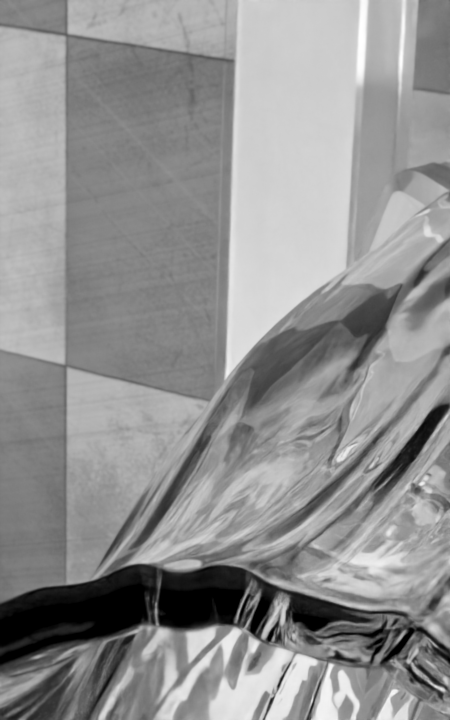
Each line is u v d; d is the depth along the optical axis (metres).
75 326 1.876
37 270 1.880
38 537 1.975
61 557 1.967
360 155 0.579
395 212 0.528
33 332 1.904
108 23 1.762
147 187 1.790
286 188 0.592
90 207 1.828
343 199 0.583
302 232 0.594
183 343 1.819
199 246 1.780
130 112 1.776
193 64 1.729
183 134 1.755
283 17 0.602
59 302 1.878
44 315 1.891
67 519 1.949
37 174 1.848
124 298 1.838
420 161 1.645
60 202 1.844
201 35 1.717
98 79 1.784
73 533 1.950
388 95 0.585
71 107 1.807
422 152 1.642
